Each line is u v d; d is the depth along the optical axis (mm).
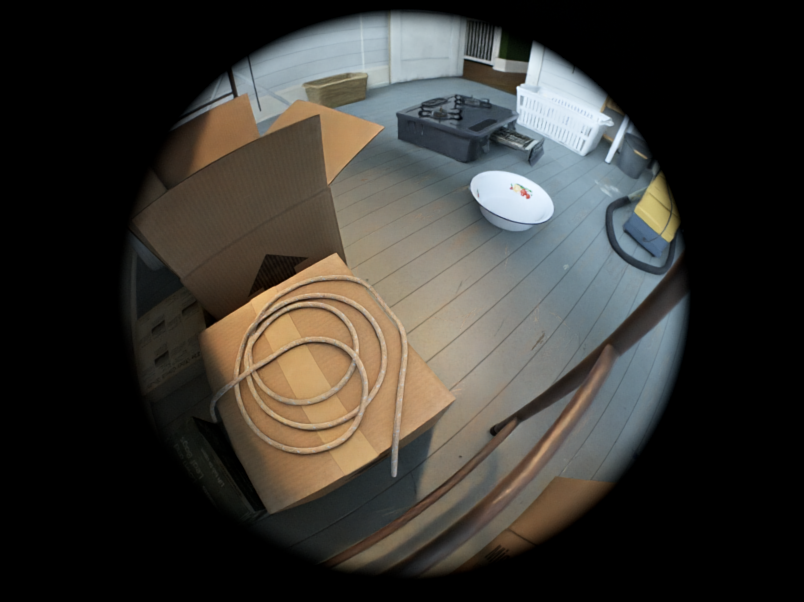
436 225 877
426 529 414
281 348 365
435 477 480
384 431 314
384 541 399
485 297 724
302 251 533
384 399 337
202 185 288
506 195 969
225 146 588
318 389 342
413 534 408
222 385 336
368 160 1121
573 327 669
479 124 1029
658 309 134
